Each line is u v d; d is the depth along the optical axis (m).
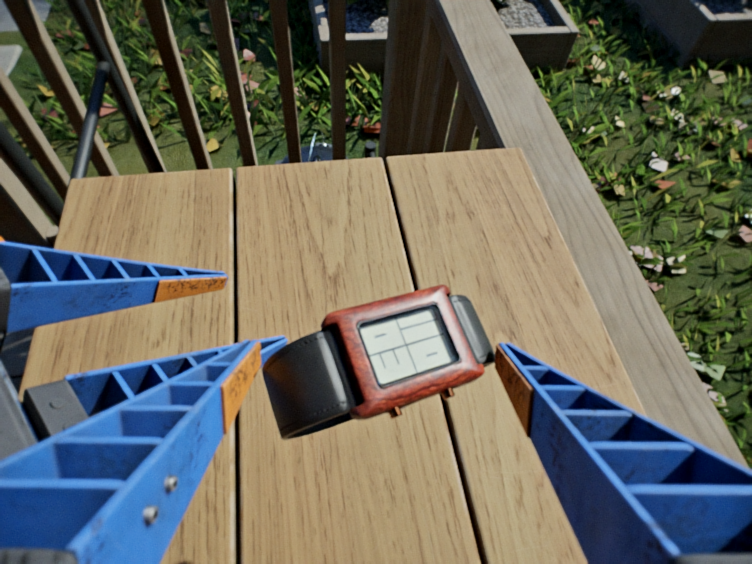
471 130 0.819
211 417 0.126
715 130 2.059
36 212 1.362
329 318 0.156
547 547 0.299
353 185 0.457
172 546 0.287
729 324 1.494
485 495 0.313
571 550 0.299
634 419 0.117
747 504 0.087
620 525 0.085
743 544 0.089
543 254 0.426
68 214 0.417
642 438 0.115
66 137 1.798
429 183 0.465
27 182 0.604
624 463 0.103
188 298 0.379
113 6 2.319
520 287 0.405
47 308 0.219
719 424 0.405
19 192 1.290
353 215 0.437
